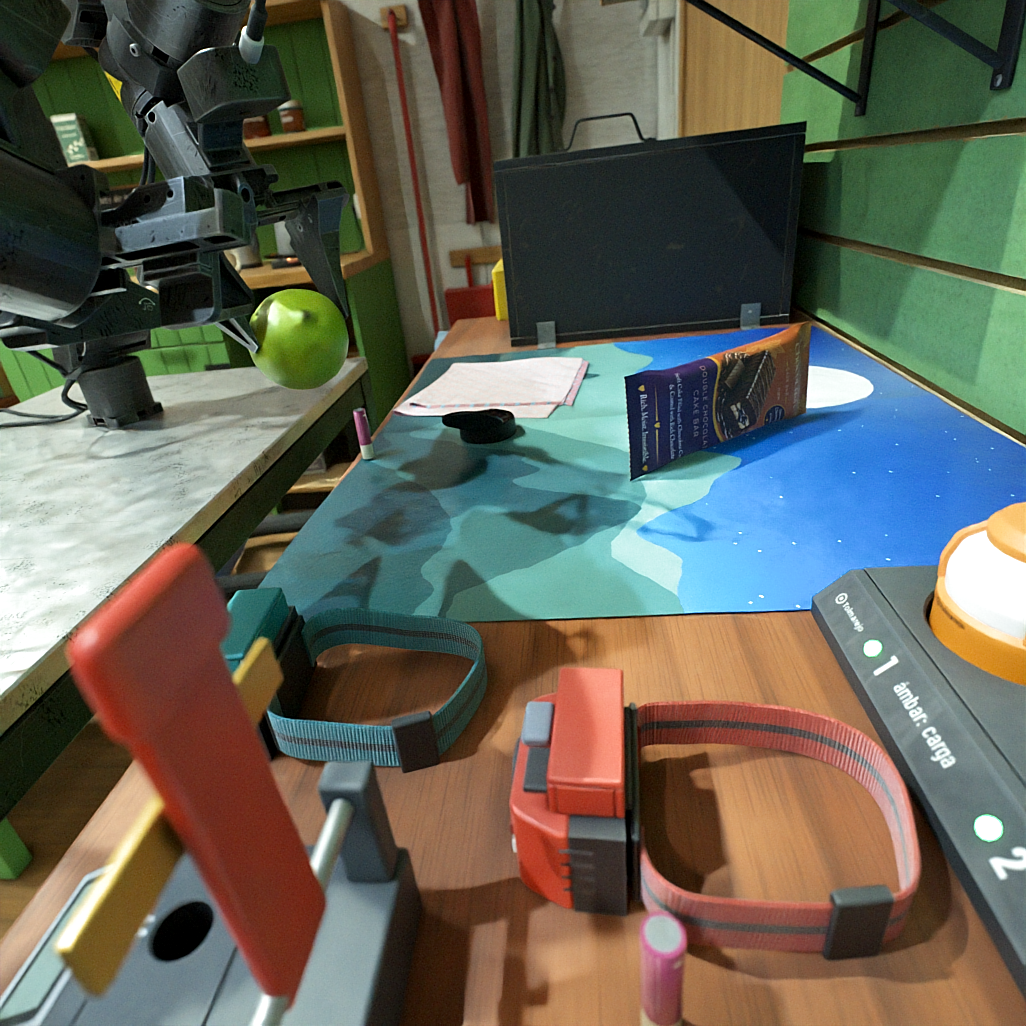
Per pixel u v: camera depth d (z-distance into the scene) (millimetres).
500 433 568
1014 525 234
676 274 827
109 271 272
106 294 289
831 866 207
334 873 191
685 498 438
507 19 2220
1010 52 447
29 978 185
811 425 528
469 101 2305
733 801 231
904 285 613
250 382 758
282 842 133
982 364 501
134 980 170
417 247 2590
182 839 108
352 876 186
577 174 786
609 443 541
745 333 814
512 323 876
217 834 112
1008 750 206
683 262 819
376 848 179
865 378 615
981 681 233
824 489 428
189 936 194
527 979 187
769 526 394
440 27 2174
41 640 321
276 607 290
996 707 222
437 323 2655
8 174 227
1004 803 193
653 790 239
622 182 785
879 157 649
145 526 429
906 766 224
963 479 419
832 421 530
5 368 2378
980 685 231
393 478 525
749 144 754
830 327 828
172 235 254
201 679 111
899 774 209
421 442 592
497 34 2242
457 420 531
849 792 229
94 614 342
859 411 542
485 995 185
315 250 454
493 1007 182
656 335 863
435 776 256
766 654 297
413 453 570
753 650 300
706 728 246
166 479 503
